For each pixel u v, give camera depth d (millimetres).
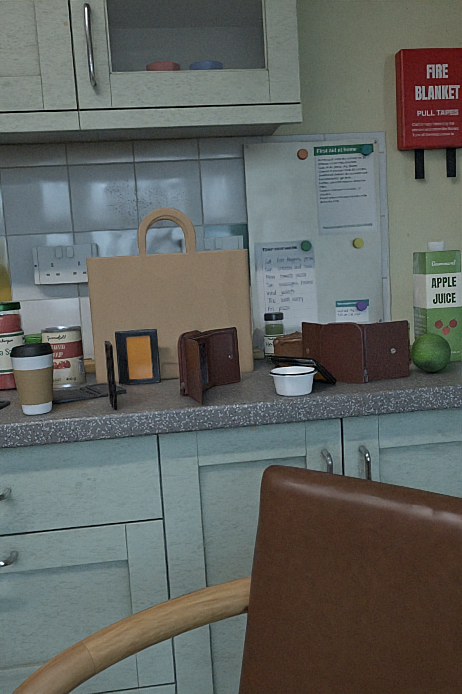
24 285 1545
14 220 1524
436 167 1643
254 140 1571
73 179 1530
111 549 1061
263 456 1074
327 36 1570
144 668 1093
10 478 1026
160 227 1570
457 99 1588
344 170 1599
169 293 1271
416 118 1581
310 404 1046
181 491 1063
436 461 1123
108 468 1044
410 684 602
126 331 1232
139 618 699
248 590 751
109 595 1078
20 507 1033
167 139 1547
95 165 1533
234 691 1127
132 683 1093
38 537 1043
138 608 1078
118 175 1541
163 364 1286
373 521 634
